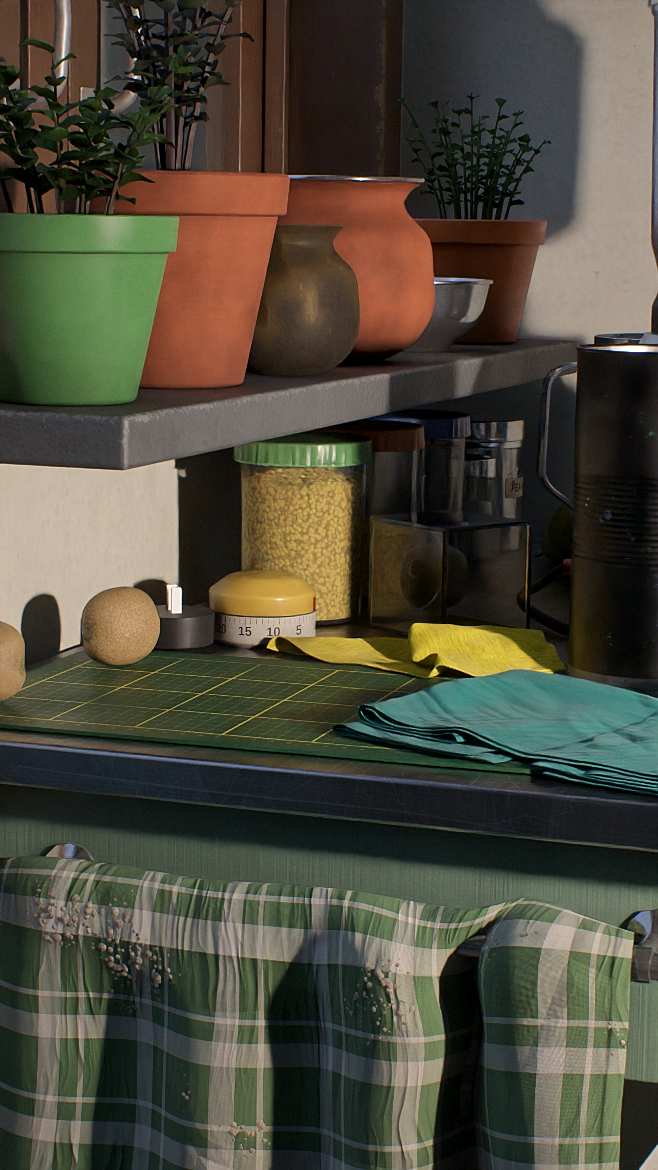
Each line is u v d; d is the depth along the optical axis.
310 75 2.081
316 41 2.076
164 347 1.415
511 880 1.232
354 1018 1.194
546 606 1.762
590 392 1.453
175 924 1.232
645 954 1.161
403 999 1.178
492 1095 1.183
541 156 2.097
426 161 2.133
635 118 2.065
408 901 1.210
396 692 1.420
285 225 1.536
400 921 1.193
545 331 2.117
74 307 1.266
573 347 2.061
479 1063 1.206
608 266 2.090
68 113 1.752
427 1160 1.199
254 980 1.218
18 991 1.265
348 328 1.557
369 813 1.221
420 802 1.211
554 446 2.127
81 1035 1.264
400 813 1.215
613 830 1.178
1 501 1.479
